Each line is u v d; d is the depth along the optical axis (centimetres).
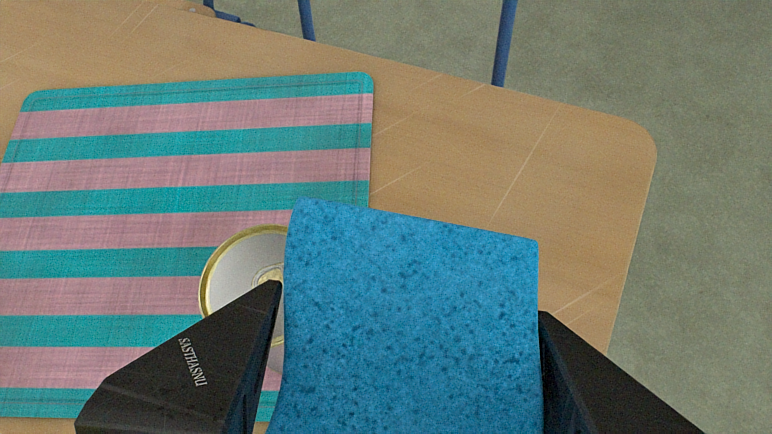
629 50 139.5
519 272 14.6
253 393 12.9
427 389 14.3
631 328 112.2
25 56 56.5
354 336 14.6
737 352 108.0
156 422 10.2
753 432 102.2
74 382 41.5
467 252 14.7
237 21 98.0
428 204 44.4
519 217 43.0
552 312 39.8
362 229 14.9
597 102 134.5
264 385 39.8
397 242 14.8
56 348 42.8
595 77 137.4
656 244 118.6
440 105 48.1
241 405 12.0
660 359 109.2
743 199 120.3
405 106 48.5
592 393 12.7
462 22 149.4
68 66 55.2
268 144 48.1
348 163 46.4
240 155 48.0
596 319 39.2
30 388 41.7
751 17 139.2
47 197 48.6
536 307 14.5
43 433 40.6
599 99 134.7
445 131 47.0
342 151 47.0
